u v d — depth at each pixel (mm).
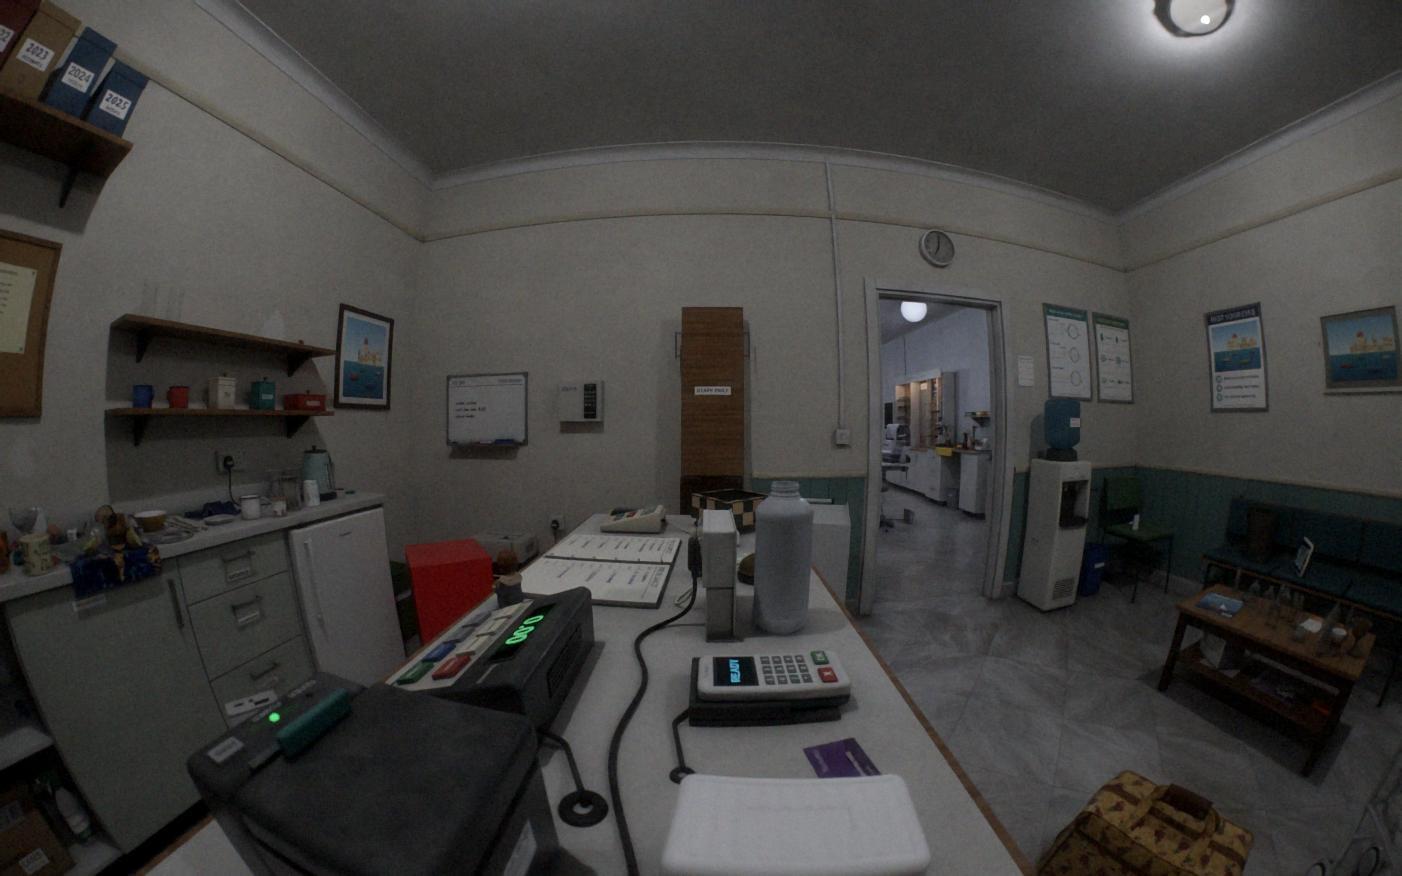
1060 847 521
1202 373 1721
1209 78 669
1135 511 2309
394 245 2250
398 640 1671
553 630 425
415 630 2057
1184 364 1885
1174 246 1797
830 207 2447
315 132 1373
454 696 315
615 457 2547
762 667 436
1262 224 969
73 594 281
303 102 1220
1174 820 326
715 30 1450
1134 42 792
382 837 104
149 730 386
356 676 1338
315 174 1460
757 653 535
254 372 1318
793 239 2474
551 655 393
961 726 1317
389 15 1033
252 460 1318
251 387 1248
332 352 1632
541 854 184
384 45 1196
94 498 525
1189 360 1834
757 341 2501
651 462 2541
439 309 2558
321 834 91
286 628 1054
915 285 2438
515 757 185
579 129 2202
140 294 682
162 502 825
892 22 1264
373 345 2163
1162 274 1977
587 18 1337
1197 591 1639
